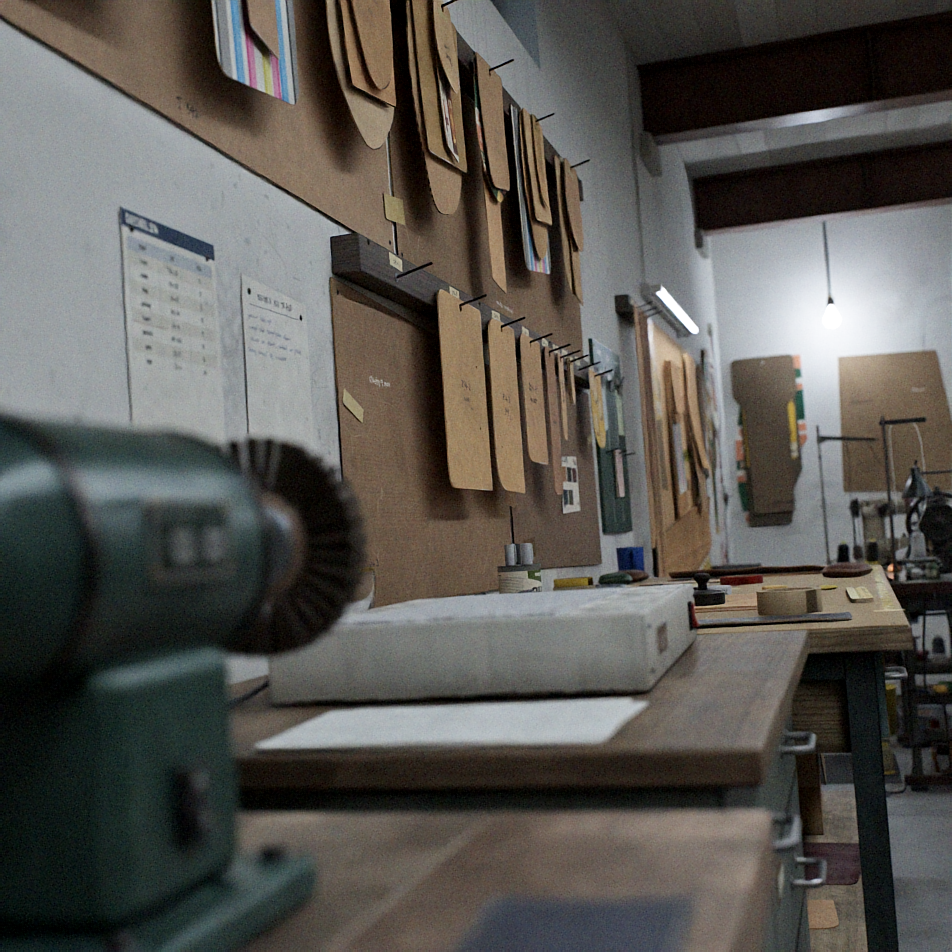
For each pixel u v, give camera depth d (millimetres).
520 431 2755
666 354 5540
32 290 1223
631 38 5105
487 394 2723
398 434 2165
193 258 1530
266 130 1752
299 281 1833
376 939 551
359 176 2086
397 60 2323
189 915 530
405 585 2139
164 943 495
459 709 1097
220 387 1569
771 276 7889
